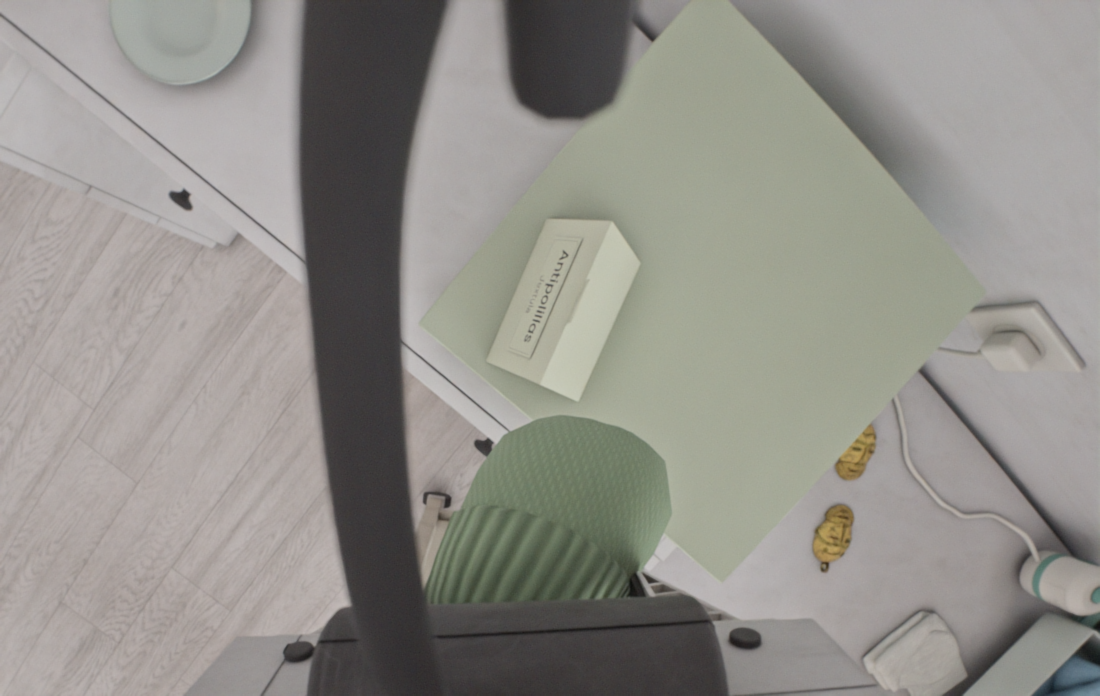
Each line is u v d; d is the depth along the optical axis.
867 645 0.781
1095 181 0.346
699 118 0.400
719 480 0.466
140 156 0.884
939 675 0.787
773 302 0.434
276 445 1.457
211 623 1.567
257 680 0.109
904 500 0.732
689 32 0.386
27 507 1.470
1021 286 0.472
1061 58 0.302
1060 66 0.306
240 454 1.459
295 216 0.563
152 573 1.527
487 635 0.092
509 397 0.445
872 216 0.420
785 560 0.745
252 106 0.536
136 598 1.543
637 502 0.187
